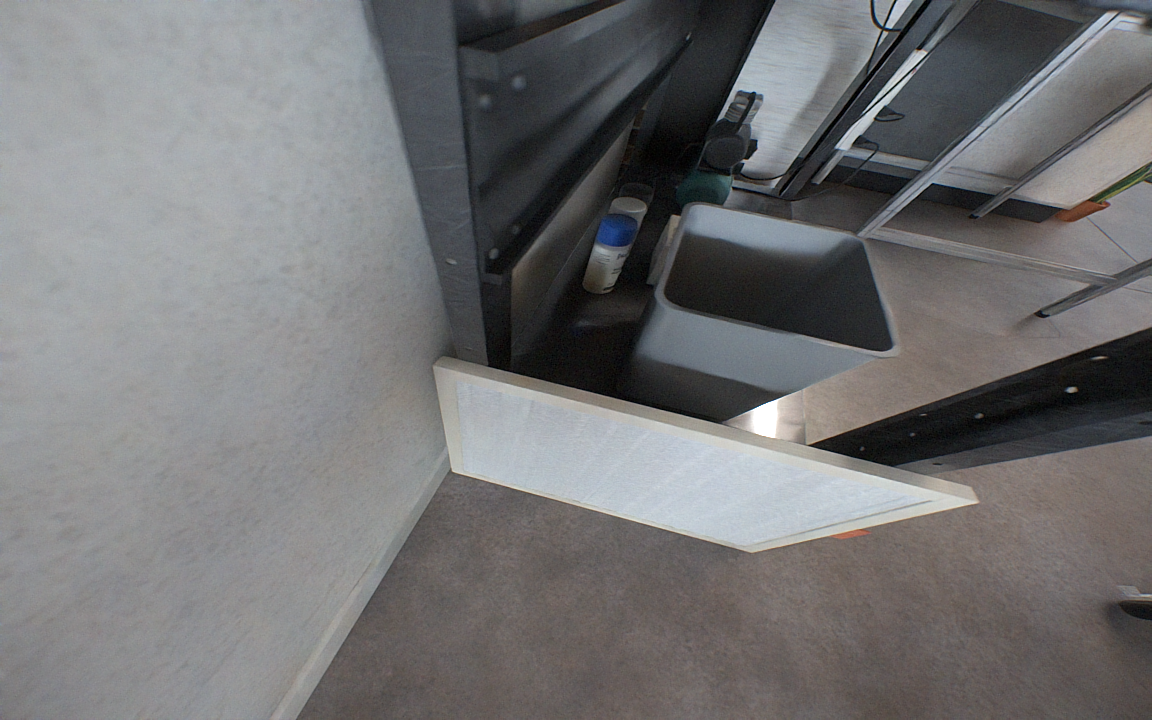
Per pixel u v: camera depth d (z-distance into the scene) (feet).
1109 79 4.505
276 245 0.684
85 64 0.392
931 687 2.034
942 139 5.396
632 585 2.202
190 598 0.846
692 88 3.902
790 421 2.143
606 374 2.227
